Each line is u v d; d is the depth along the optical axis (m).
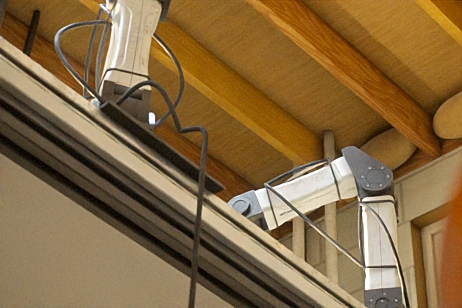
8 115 1.011
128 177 1.119
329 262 3.524
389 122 3.618
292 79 3.733
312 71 3.697
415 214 3.675
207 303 1.313
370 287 1.665
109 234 1.208
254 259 1.233
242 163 4.112
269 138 3.715
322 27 3.467
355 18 3.493
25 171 1.124
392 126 3.901
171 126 3.963
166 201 1.153
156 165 1.180
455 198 0.190
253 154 4.066
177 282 1.279
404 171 3.845
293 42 3.593
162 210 1.142
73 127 1.066
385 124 3.894
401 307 1.626
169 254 1.162
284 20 3.279
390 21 3.496
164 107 3.882
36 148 1.029
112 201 1.090
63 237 1.217
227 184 4.078
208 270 1.181
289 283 1.269
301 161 3.805
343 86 3.748
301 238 3.676
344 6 3.455
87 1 3.254
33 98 1.036
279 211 1.839
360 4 3.445
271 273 1.254
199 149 4.040
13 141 1.037
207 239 1.185
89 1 3.254
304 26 3.368
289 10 3.338
